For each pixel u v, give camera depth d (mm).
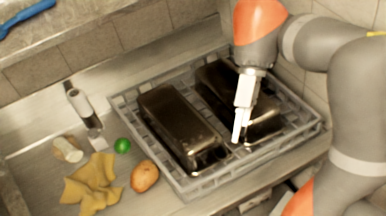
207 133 1311
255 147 1415
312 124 1330
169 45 1649
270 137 1411
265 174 1331
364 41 683
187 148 1285
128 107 1567
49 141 1527
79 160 1459
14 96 1465
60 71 1490
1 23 1088
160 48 1637
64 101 1592
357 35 797
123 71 1631
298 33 845
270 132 1403
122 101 1591
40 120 1578
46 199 1373
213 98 1448
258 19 996
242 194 1296
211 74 1465
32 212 1346
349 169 773
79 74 1529
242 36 1027
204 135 1308
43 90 1497
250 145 1400
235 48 1060
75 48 1448
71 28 1033
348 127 729
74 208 1341
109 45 1516
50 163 1464
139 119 1521
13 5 1137
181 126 1339
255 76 1026
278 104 1500
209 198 1300
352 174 772
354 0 950
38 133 1539
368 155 743
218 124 1491
